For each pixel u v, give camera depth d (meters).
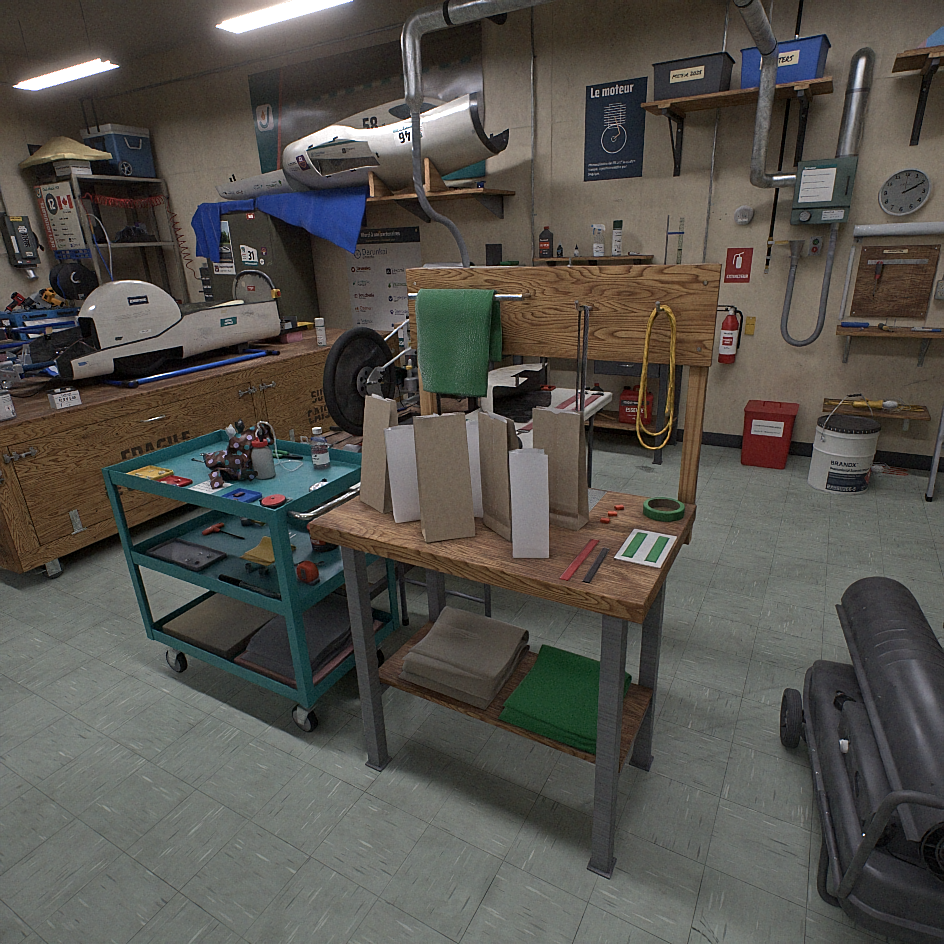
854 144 3.490
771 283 4.030
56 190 5.816
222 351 4.461
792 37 3.562
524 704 1.674
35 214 6.176
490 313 1.591
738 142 3.861
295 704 2.157
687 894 1.488
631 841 1.623
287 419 4.189
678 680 2.196
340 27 4.918
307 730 2.017
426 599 2.756
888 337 3.815
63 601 2.860
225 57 5.560
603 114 4.187
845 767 1.497
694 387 1.491
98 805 1.794
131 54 5.947
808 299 3.957
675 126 4.001
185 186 6.340
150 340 3.521
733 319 4.124
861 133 3.487
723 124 3.869
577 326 1.573
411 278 1.768
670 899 1.478
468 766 1.874
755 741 1.922
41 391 3.384
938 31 3.045
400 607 2.704
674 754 1.887
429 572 2.012
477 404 3.358
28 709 2.186
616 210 4.352
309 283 5.769
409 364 3.371
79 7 4.767
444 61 4.587
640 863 1.565
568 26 4.114
